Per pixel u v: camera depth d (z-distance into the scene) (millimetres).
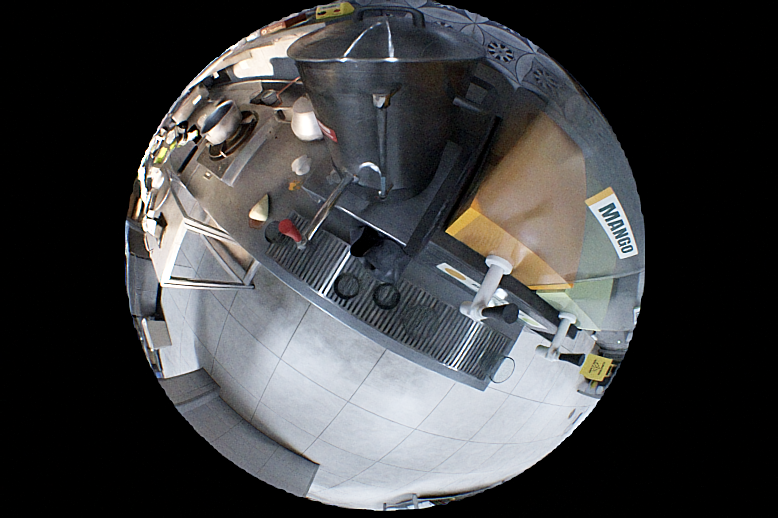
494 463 1063
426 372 1313
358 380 1306
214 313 1364
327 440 1199
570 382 1216
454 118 248
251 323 1361
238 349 1323
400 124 217
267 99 603
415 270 543
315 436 1204
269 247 535
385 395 1286
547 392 1225
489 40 198
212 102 713
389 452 1180
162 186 572
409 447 1190
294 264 518
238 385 1264
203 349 1303
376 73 137
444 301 504
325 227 561
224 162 516
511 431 1167
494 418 1217
